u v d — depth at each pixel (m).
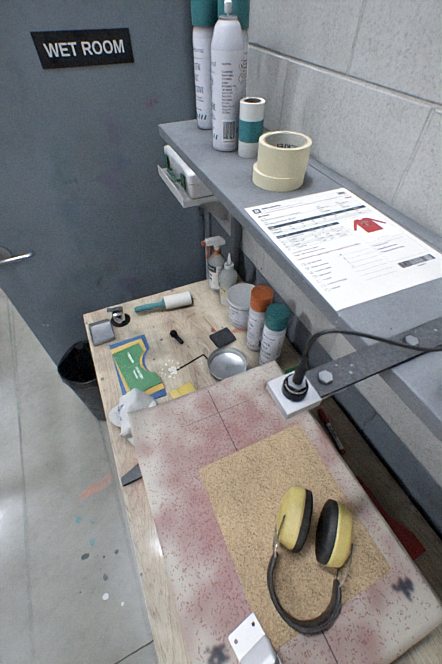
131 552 1.458
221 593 0.533
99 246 1.428
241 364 1.048
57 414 1.902
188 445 0.695
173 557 0.564
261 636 0.493
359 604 0.525
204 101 0.790
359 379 0.327
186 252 1.657
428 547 0.723
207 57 0.727
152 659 1.239
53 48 0.945
